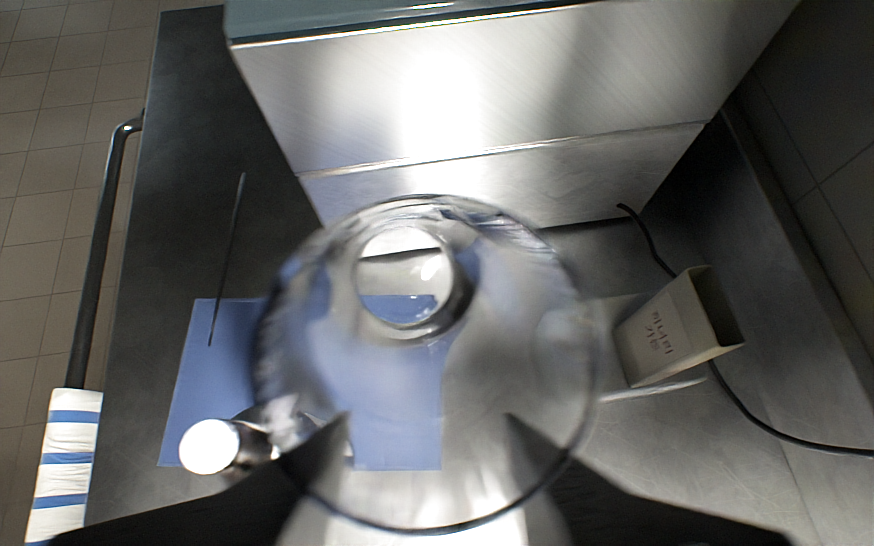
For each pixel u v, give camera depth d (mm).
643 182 472
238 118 629
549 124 367
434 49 286
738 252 470
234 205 573
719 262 502
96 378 1341
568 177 443
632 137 399
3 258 1506
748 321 469
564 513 80
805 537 418
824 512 406
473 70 306
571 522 77
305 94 304
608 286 520
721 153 475
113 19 1958
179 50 684
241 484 89
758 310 453
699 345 337
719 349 318
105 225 583
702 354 336
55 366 1358
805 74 391
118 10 1980
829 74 369
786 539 74
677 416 463
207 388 480
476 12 272
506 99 335
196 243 553
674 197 565
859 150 354
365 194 420
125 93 1787
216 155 605
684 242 541
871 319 363
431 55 290
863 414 356
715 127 479
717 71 340
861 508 369
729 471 442
